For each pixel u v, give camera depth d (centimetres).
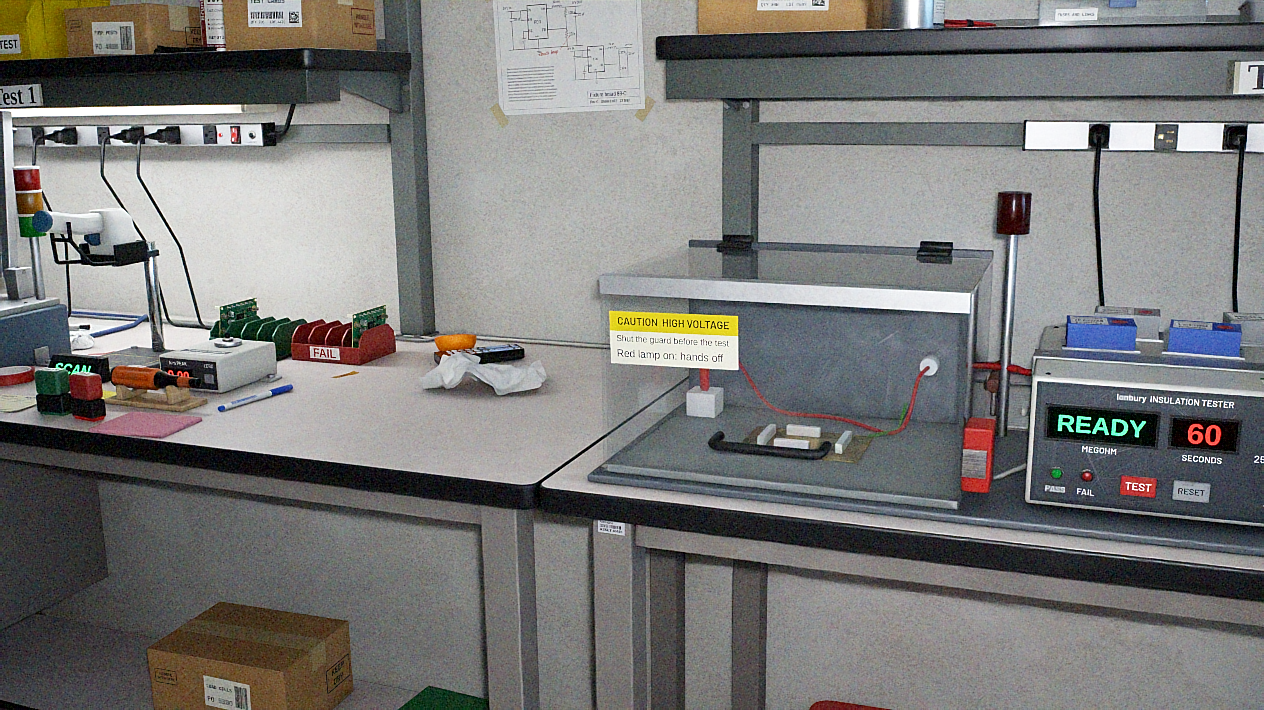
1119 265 178.6
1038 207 181.2
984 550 118.6
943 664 202.0
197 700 215.6
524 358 202.4
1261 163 168.7
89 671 239.5
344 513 242.3
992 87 147.1
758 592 200.1
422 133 214.5
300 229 231.8
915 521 123.6
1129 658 190.2
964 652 200.2
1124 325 130.6
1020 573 124.2
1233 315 135.5
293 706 211.3
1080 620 191.8
